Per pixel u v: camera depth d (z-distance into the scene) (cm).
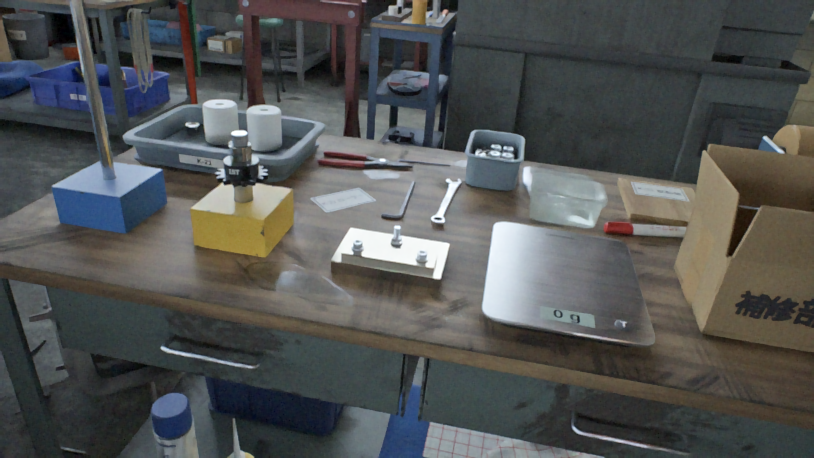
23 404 86.4
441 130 336.1
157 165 100.9
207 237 77.1
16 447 143.3
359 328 64.9
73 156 305.7
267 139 105.8
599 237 84.1
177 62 502.9
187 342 73.6
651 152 268.5
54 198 79.1
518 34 250.8
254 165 75.8
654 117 261.1
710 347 66.5
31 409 86.6
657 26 238.8
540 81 263.6
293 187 97.0
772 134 234.8
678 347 66.1
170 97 338.3
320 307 67.8
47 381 163.5
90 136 333.0
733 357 65.2
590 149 273.4
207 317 71.0
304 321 65.5
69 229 79.4
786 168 74.7
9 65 340.4
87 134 335.4
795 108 466.9
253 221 74.5
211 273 72.5
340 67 524.8
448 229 87.7
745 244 61.7
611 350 64.7
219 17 525.4
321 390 72.9
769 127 236.6
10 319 78.2
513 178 100.5
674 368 62.8
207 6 522.9
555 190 104.1
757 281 64.3
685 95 254.3
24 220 80.7
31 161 296.1
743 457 64.8
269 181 98.2
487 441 123.3
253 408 121.8
